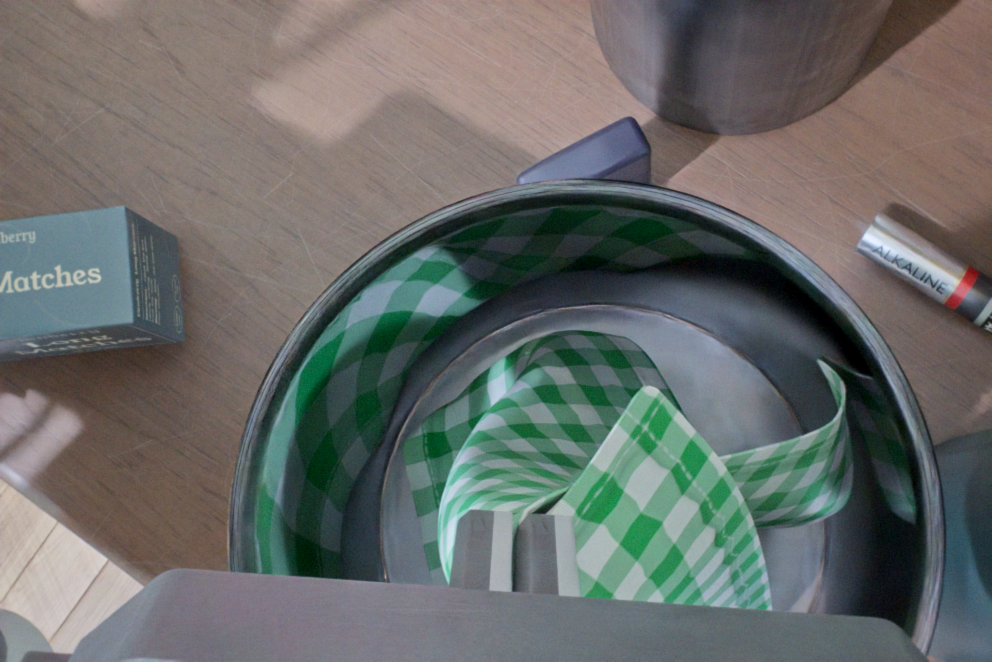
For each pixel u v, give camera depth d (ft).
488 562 0.753
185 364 1.607
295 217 1.615
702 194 1.575
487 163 1.602
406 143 1.613
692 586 1.026
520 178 1.408
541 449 1.247
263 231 1.617
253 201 1.622
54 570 4.476
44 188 1.647
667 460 0.912
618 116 1.594
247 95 1.637
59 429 1.612
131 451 1.601
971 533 1.048
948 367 1.529
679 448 0.917
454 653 0.577
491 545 0.777
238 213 1.622
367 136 1.618
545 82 1.607
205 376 1.603
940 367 1.530
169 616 0.590
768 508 1.111
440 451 1.510
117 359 1.615
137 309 1.462
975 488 1.088
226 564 1.576
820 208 1.561
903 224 1.551
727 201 1.572
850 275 1.550
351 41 1.633
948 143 1.557
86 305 1.454
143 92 1.649
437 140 1.610
